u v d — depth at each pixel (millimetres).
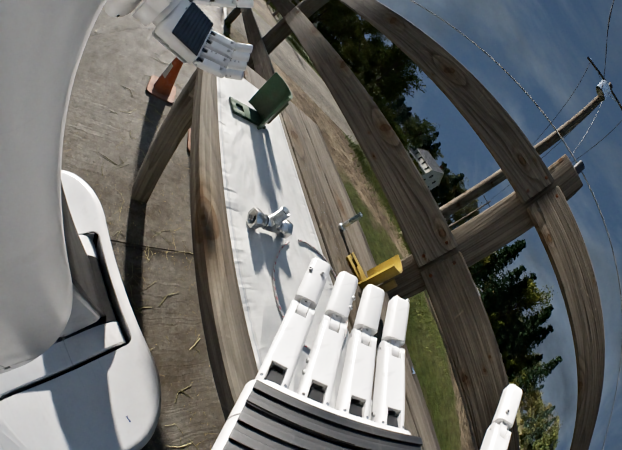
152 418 244
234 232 291
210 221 265
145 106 912
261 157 434
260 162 422
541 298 25645
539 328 24223
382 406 94
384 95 31449
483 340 526
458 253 610
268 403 68
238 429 54
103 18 629
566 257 419
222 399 194
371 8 941
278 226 335
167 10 181
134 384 252
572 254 407
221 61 300
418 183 709
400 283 719
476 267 31700
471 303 566
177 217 878
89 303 178
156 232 764
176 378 585
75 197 271
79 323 181
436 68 714
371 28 34865
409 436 71
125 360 259
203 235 250
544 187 481
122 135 748
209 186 288
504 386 458
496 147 576
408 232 705
